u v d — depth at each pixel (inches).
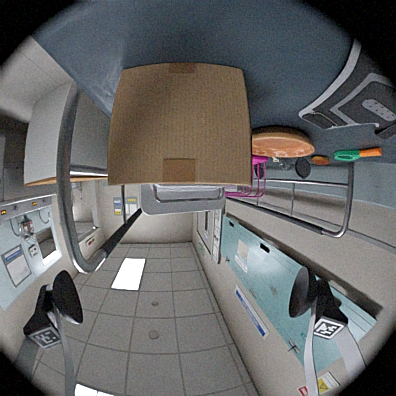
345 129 3.80
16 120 17.23
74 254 6.41
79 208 257.75
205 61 2.71
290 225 27.18
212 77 2.90
